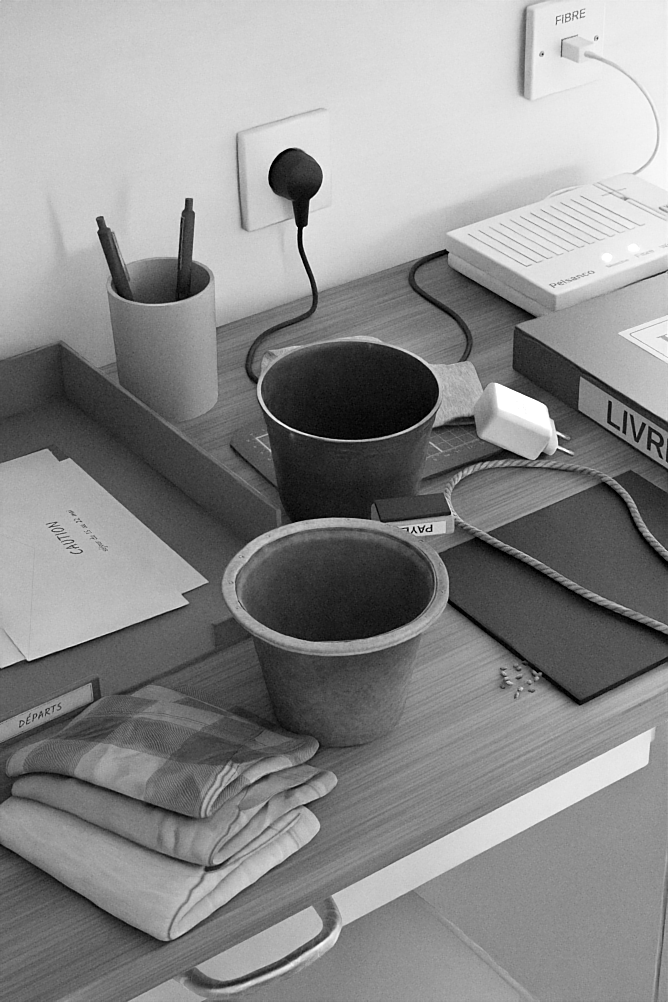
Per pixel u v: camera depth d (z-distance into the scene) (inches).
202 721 43.12
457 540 50.50
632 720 44.86
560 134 66.42
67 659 46.44
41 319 57.39
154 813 40.45
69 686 44.45
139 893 38.98
